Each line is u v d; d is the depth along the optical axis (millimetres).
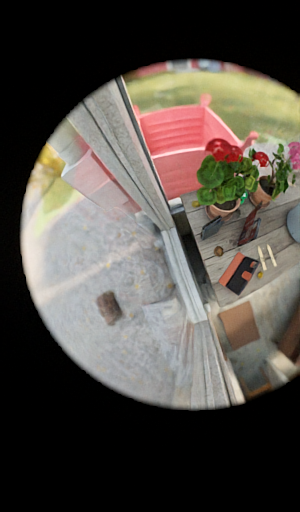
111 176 265
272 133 2017
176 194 1196
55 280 1153
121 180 267
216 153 163
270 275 453
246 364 886
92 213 1467
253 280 451
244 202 549
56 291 1101
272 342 955
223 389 140
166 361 928
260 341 978
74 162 163
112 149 171
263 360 882
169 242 710
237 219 525
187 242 1334
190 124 1282
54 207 1548
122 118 128
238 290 389
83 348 873
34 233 1411
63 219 1467
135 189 309
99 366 808
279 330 997
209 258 482
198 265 1266
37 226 1461
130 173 248
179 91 2382
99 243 1335
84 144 159
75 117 81
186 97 2268
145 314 1073
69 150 134
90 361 815
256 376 804
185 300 632
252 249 488
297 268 1212
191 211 538
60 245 1327
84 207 1508
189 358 917
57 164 1454
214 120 942
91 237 1360
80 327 978
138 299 1157
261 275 440
